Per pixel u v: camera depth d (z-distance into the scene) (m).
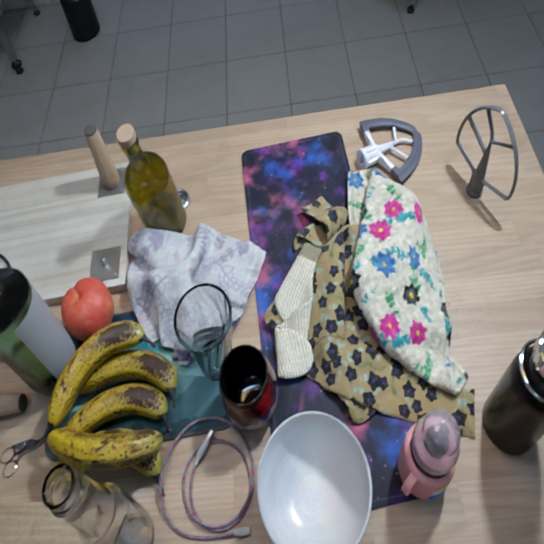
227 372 0.680
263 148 0.944
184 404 0.715
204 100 2.350
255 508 0.641
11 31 2.806
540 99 2.125
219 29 2.608
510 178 0.853
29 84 2.553
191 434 0.693
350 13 2.555
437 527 0.609
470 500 0.619
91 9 2.619
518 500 0.614
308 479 0.641
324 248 0.781
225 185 0.914
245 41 2.535
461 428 0.659
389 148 0.900
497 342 0.714
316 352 0.720
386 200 0.790
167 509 0.652
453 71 2.266
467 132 0.914
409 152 0.905
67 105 2.440
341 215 0.816
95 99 2.439
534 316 0.727
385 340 0.689
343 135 0.943
